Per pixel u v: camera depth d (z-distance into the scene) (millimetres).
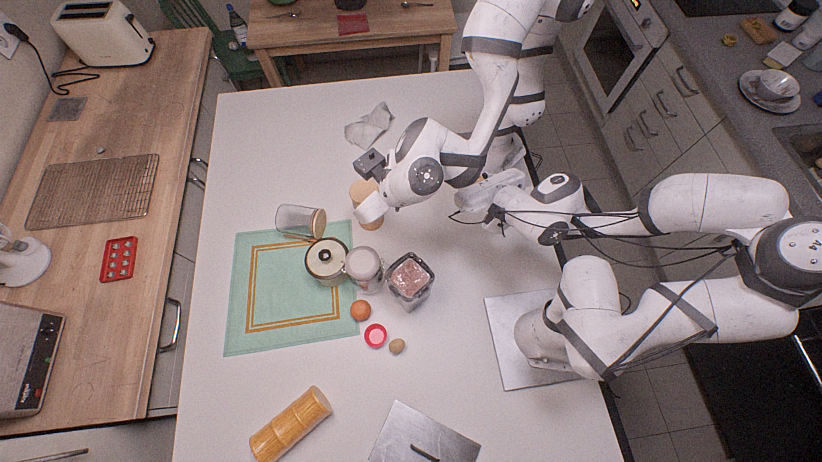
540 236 715
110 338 940
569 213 693
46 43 1342
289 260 1107
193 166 1328
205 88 1486
